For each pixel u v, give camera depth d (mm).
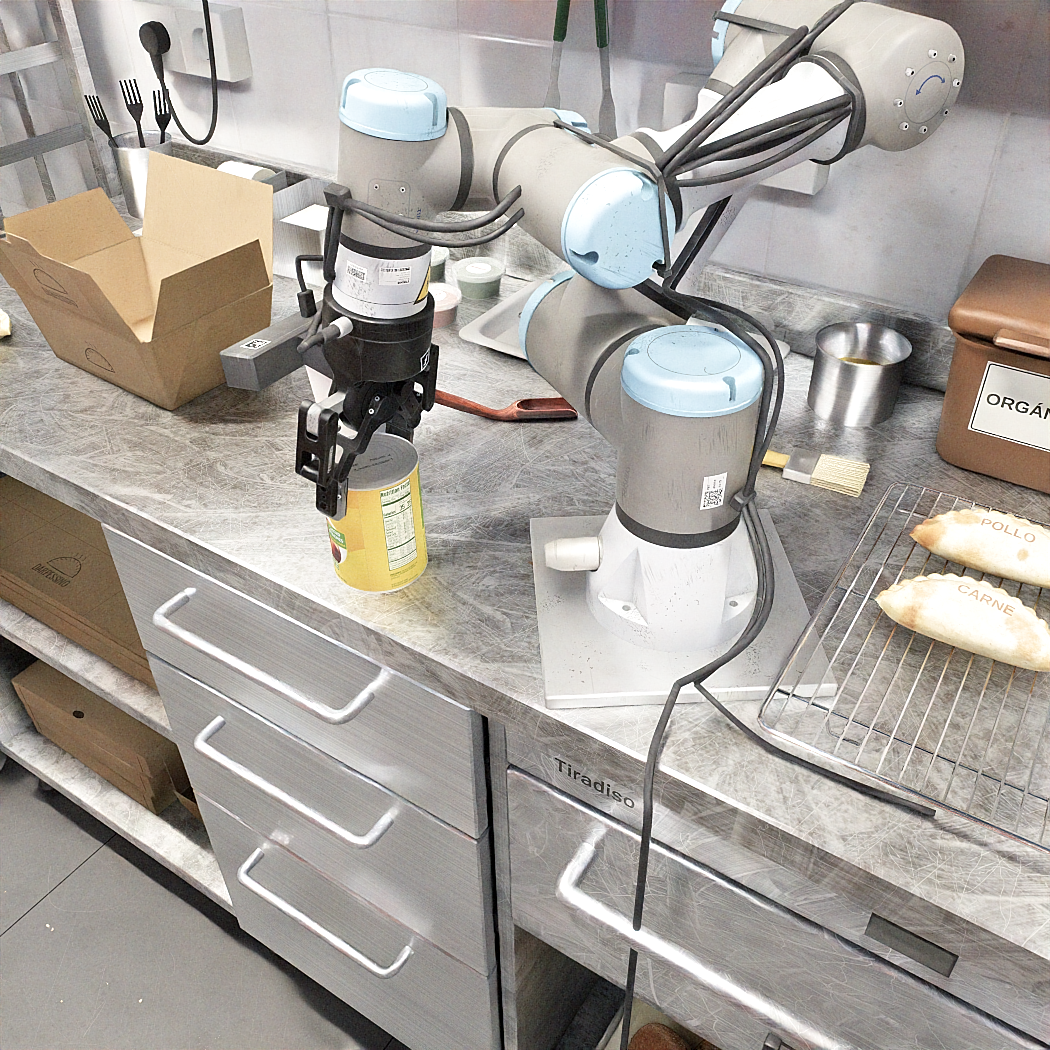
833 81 579
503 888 910
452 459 932
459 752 787
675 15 992
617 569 707
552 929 877
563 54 1080
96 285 886
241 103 1383
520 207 588
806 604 770
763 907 688
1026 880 582
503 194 605
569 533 822
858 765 618
